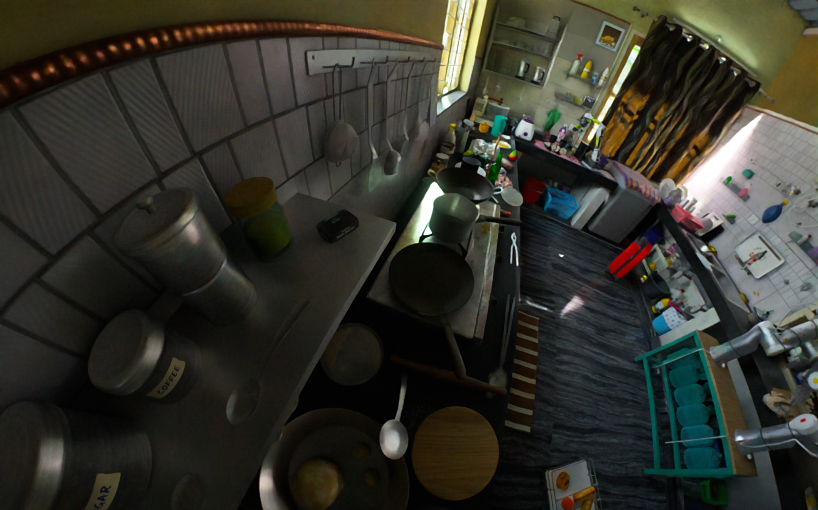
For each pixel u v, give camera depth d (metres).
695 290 1.529
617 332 1.631
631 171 2.036
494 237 0.861
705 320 1.086
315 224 0.302
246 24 0.144
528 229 2.415
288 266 0.252
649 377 1.222
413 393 0.562
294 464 0.407
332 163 0.414
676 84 1.303
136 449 0.092
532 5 1.481
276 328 0.203
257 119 0.221
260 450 0.133
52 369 0.071
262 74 0.197
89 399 0.099
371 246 0.286
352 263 0.266
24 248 0.053
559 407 1.225
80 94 0.061
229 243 0.249
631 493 0.806
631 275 2.156
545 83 1.865
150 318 0.121
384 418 0.513
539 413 1.202
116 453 0.075
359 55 0.330
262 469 0.343
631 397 1.244
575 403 1.239
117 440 0.082
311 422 0.452
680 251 1.549
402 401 0.508
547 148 2.085
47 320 0.070
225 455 0.123
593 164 1.957
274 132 0.256
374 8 0.307
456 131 1.483
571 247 2.319
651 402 1.100
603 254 2.330
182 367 0.138
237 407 0.148
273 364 0.180
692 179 1.778
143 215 0.106
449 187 0.968
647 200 1.837
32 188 0.051
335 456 0.436
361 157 0.516
